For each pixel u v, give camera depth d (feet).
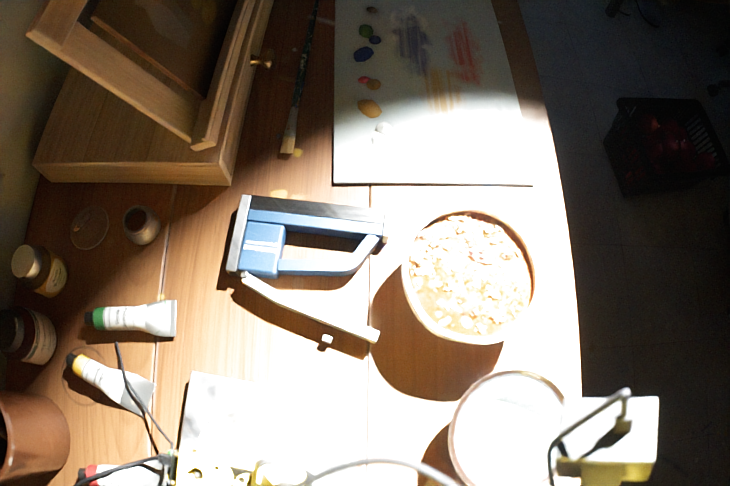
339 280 1.641
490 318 1.435
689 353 4.122
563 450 0.821
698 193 4.713
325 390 1.527
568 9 5.569
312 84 1.895
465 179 1.744
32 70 1.598
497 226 1.523
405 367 1.552
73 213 1.713
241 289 1.628
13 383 1.490
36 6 1.523
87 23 1.981
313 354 1.563
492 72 1.909
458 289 1.463
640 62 5.325
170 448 1.452
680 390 4.003
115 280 1.631
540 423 1.428
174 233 1.689
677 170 4.570
